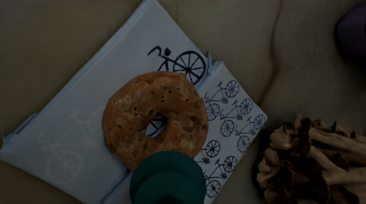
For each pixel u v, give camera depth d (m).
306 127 0.244
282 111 0.306
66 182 0.188
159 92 0.183
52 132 0.178
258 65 0.278
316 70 0.327
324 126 0.274
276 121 0.303
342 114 0.368
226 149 0.252
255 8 0.266
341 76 0.355
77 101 0.183
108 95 0.194
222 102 0.240
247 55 0.269
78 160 0.189
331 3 0.324
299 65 0.310
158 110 0.194
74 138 0.185
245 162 0.287
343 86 0.360
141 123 0.185
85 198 0.196
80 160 0.189
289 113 0.312
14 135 0.170
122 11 0.201
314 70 0.325
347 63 0.358
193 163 0.096
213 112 0.238
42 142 0.176
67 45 0.186
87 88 0.185
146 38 0.204
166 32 0.213
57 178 0.185
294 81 0.309
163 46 0.212
